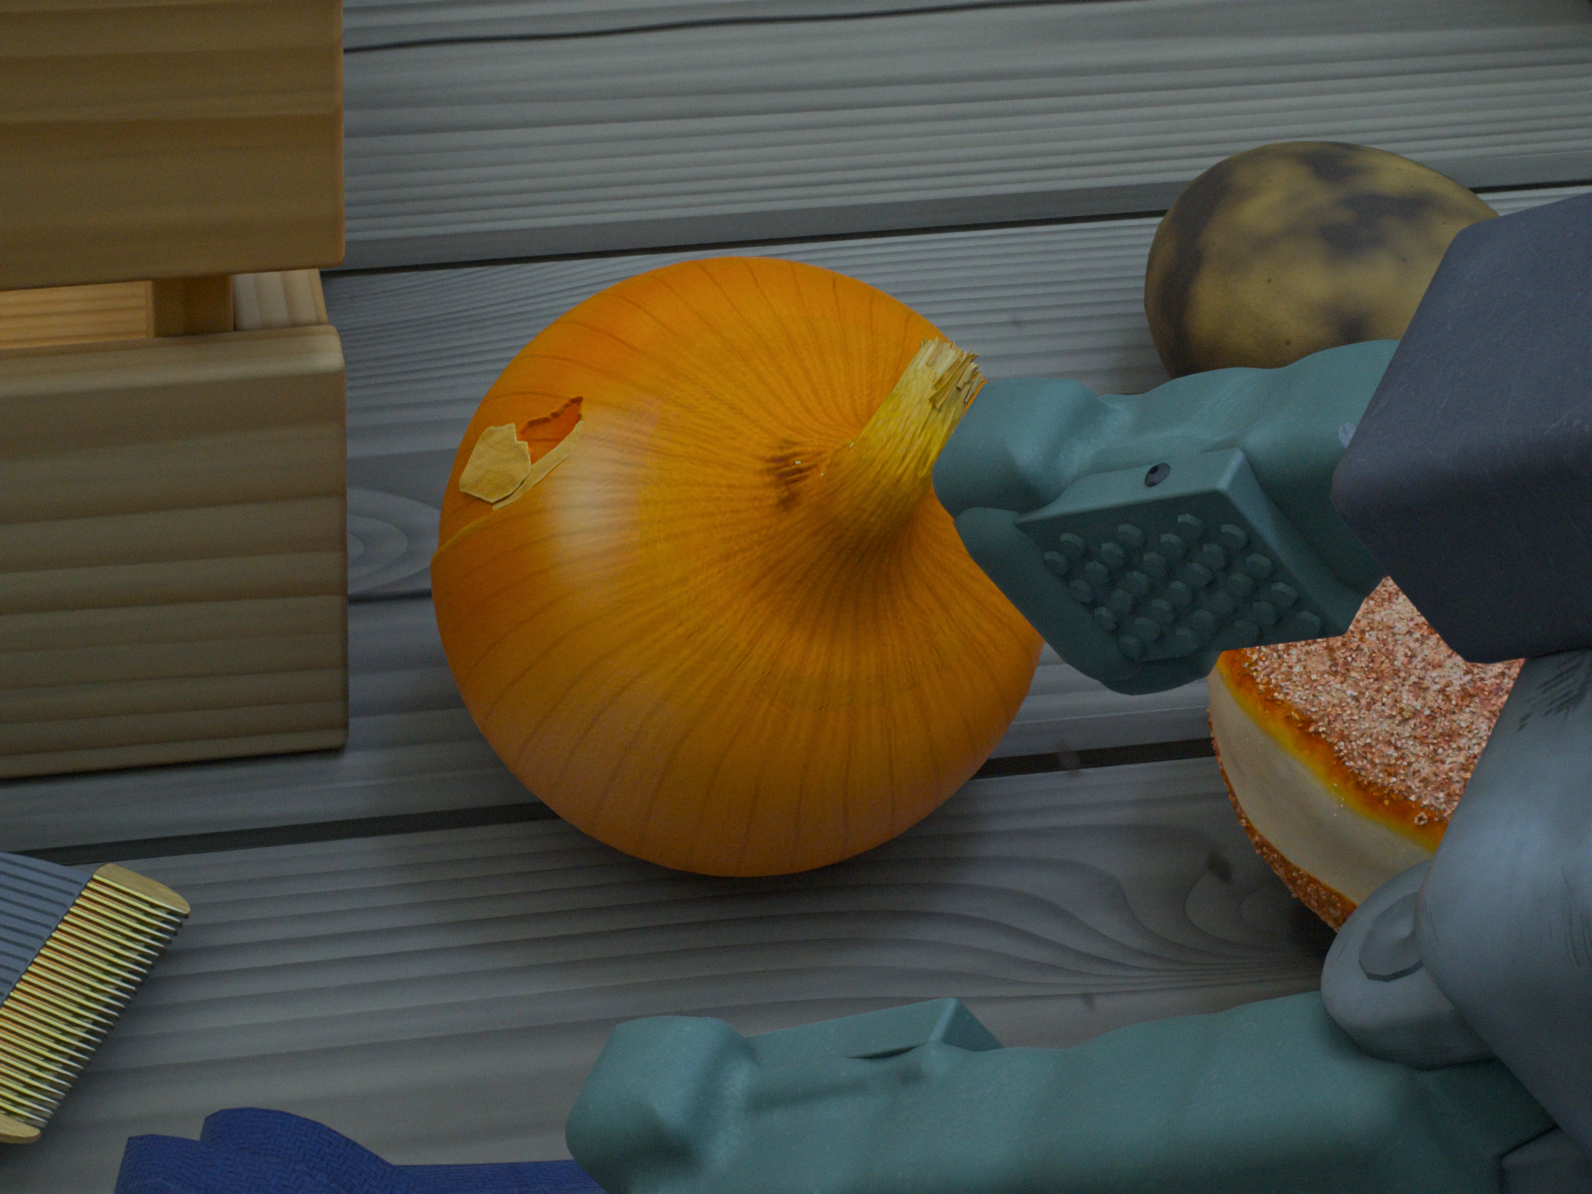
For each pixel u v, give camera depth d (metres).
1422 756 0.572
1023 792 0.634
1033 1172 0.399
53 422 0.586
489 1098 0.587
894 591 0.578
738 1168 0.427
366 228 0.723
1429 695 0.575
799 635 0.576
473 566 0.587
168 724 0.622
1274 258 0.664
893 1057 0.421
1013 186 0.741
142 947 0.590
